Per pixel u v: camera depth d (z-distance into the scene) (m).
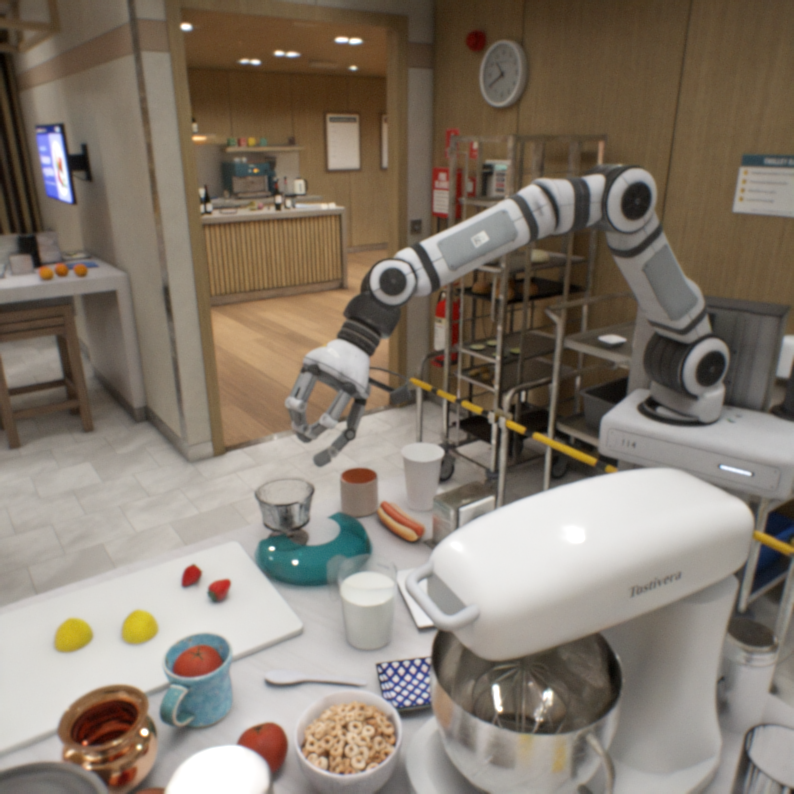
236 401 4.635
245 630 1.080
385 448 3.922
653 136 2.878
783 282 2.571
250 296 7.456
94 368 5.067
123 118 3.441
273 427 4.215
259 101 9.065
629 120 2.954
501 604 0.632
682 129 2.768
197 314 3.530
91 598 1.158
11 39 5.424
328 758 0.804
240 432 4.146
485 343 3.377
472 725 0.693
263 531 1.376
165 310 3.544
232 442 4.011
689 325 1.173
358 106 9.904
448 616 0.637
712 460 1.180
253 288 7.417
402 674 0.995
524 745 0.672
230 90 8.811
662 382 1.262
